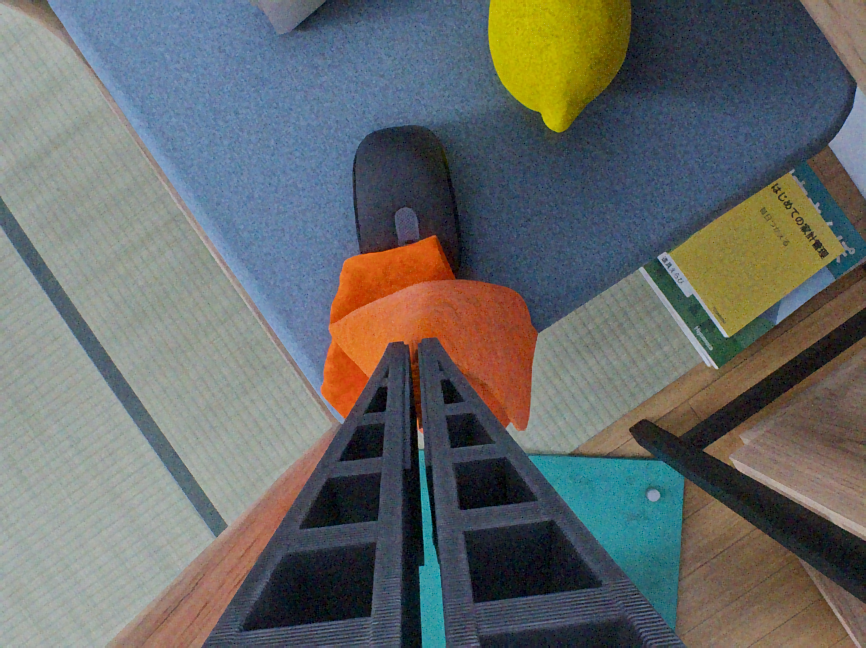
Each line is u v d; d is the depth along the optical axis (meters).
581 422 0.736
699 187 0.301
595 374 0.735
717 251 0.692
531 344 0.244
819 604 0.736
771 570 0.736
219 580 0.169
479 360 0.157
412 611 0.060
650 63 0.300
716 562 0.738
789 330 0.729
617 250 0.303
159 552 0.751
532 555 0.062
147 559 0.752
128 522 0.751
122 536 0.751
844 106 0.300
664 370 0.733
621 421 0.735
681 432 0.734
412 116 0.303
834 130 0.302
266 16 0.303
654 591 0.727
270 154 0.305
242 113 0.305
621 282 0.731
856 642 0.697
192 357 0.744
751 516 0.444
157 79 0.305
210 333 0.743
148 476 0.749
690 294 0.705
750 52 0.299
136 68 0.305
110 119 0.738
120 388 0.746
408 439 0.081
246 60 0.304
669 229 0.303
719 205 0.304
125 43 0.305
